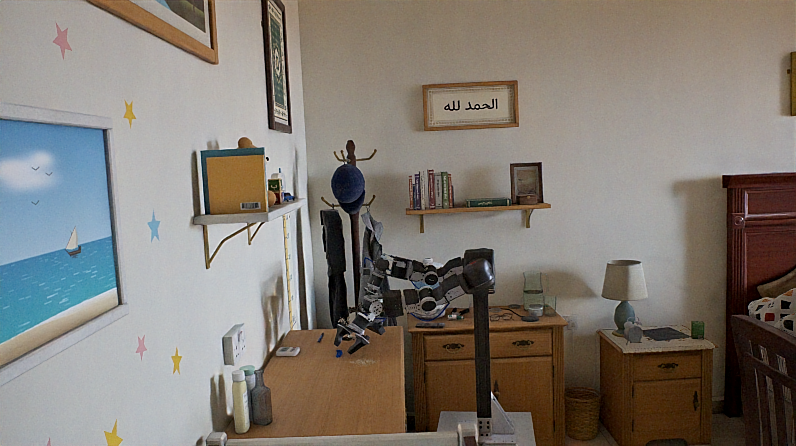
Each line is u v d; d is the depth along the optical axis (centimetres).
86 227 102.7
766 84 353.9
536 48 354.0
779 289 351.7
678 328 358.3
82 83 105.6
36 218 88.3
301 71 356.8
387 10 353.1
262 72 251.8
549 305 358.3
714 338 368.8
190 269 156.3
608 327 369.0
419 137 359.7
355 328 234.2
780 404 190.8
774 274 359.1
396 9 352.9
